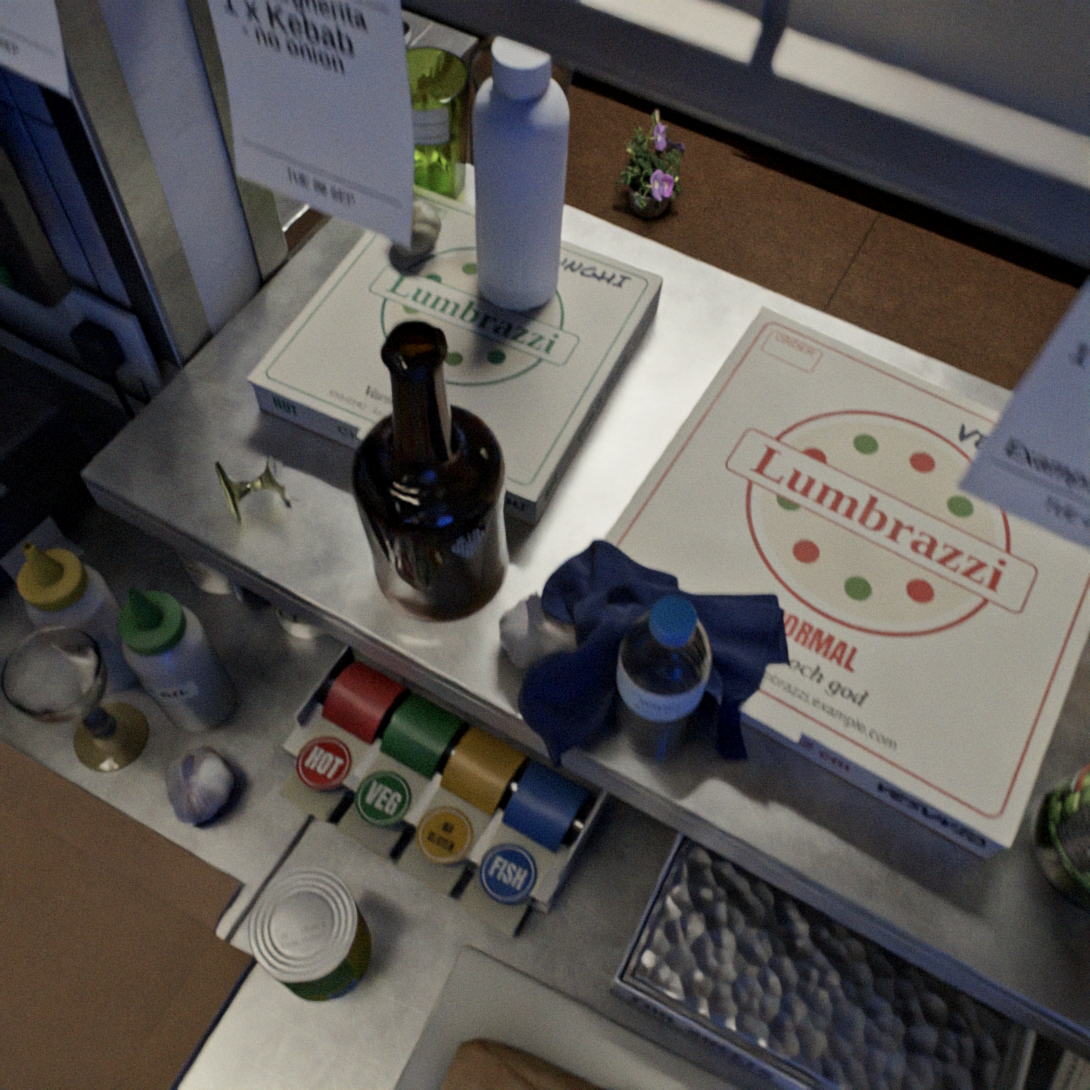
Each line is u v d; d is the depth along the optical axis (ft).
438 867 2.667
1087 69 0.697
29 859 2.733
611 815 2.856
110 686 2.949
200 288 2.870
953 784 2.220
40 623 2.769
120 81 2.288
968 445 2.694
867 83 0.793
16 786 2.820
